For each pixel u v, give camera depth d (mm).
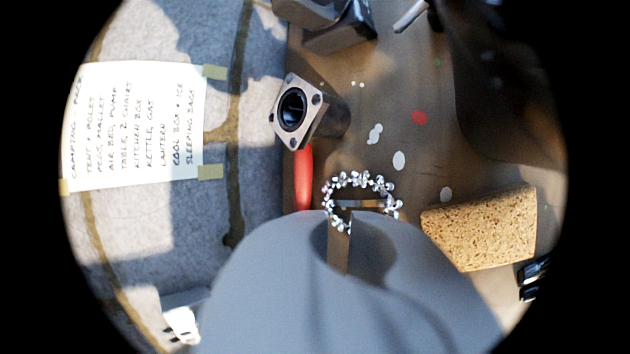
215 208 235
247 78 248
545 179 68
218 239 240
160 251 172
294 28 263
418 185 164
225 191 245
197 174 210
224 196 245
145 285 146
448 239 120
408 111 164
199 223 217
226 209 248
